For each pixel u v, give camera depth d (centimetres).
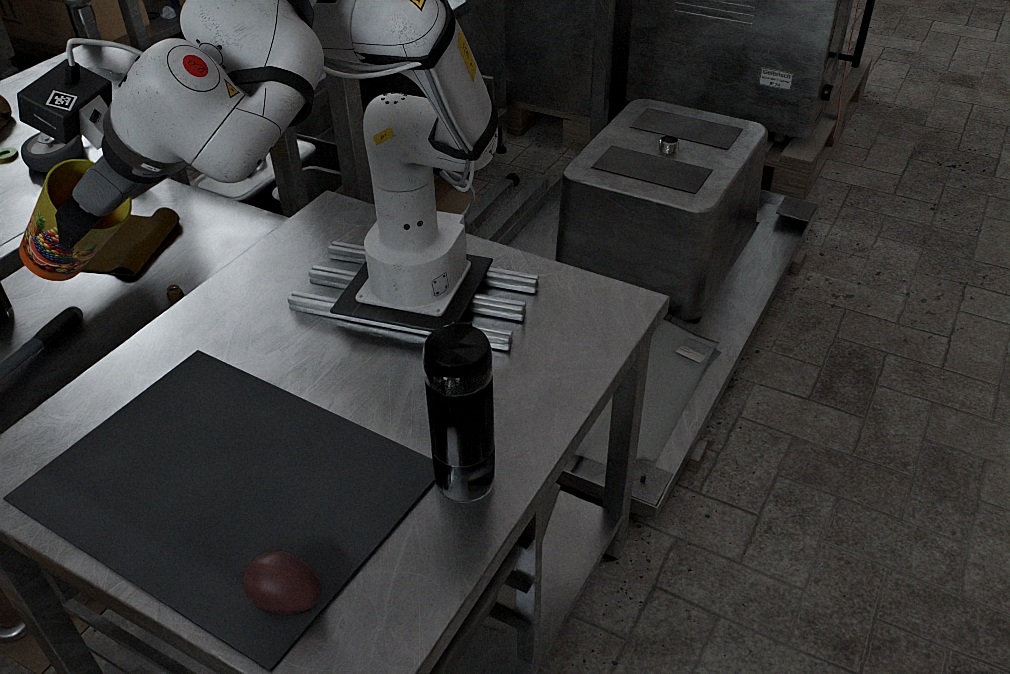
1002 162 277.1
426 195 114.3
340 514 98.3
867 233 248.4
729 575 164.0
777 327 217.9
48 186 87.9
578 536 153.5
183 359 118.7
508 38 270.9
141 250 174.6
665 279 209.9
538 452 105.6
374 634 87.6
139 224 184.7
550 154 285.4
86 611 119.3
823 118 270.5
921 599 159.6
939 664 150.0
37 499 100.6
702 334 209.8
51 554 95.1
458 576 92.6
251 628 87.7
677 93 262.9
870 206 259.0
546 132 296.9
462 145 99.6
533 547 116.3
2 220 132.6
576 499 159.6
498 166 280.1
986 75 325.1
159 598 90.4
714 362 202.2
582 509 157.9
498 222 248.3
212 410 111.0
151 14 330.0
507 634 139.4
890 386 201.5
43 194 84.6
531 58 271.1
